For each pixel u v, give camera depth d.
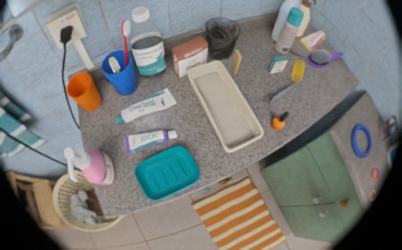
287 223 0.930
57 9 0.293
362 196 0.310
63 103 0.518
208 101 0.470
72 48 0.393
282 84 0.505
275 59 0.487
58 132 0.617
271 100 0.461
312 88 0.501
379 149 0.376
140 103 0.437
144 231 0.916
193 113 0.456
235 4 0.518
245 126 0.436
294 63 0.549
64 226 0.740
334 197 0.464
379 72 0.425
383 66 0.399
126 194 0.347
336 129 0.429
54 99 0.483
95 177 0.295
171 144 0.414
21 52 0.302
